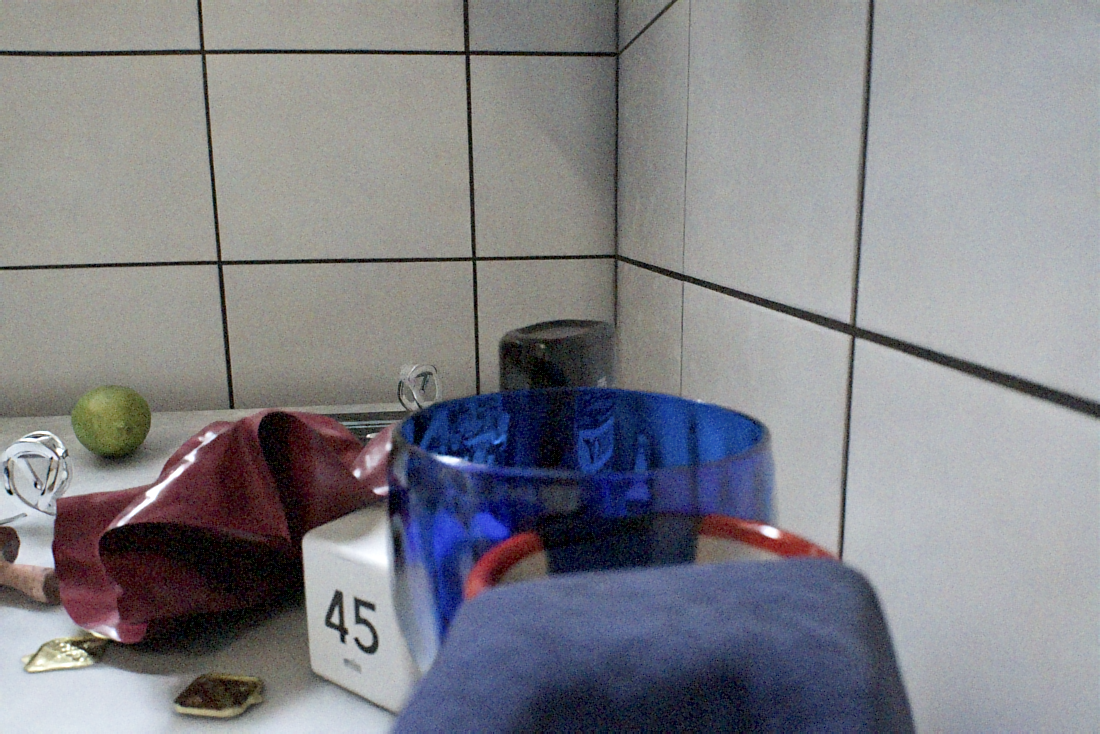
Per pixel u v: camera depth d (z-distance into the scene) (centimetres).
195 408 79.3
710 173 49.7
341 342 79.6
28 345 76.3
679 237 57.2
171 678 32.4
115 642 35.1
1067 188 20.3
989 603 24.0
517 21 76.0
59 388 77.4
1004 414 23.1
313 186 76.6
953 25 24.8
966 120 24.4
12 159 73.2
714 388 50.1
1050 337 21.1
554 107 77.8
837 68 32.7
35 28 71.4
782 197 38.7
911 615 28.4
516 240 79.7
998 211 23.1
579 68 77.4
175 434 67.8
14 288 75.3
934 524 26.8
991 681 23.9
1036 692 22.0
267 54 74.1
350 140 76.3
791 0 36.9
